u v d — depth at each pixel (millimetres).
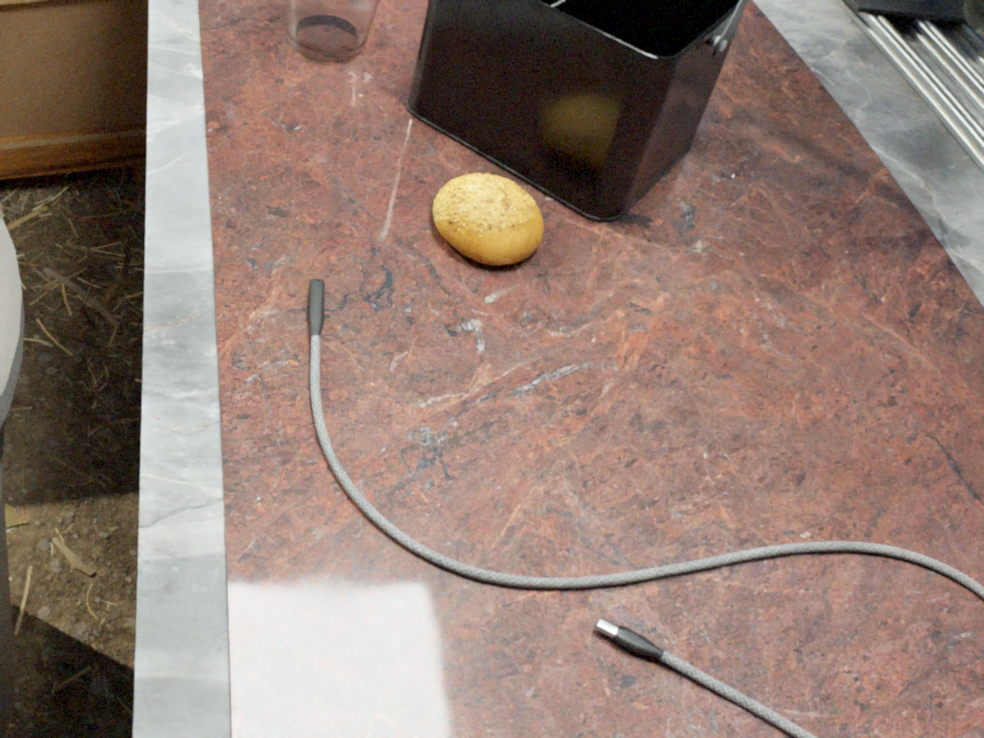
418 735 411
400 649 443
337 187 700
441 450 529
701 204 673
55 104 1714
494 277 627
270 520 501
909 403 524
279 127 755
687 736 394
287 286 628
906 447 500
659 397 546
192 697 434
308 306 615
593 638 438
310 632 453
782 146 722
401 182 702
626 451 519
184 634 459
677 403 542
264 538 494
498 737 406
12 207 1809
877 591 434
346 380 569
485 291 618
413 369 573
